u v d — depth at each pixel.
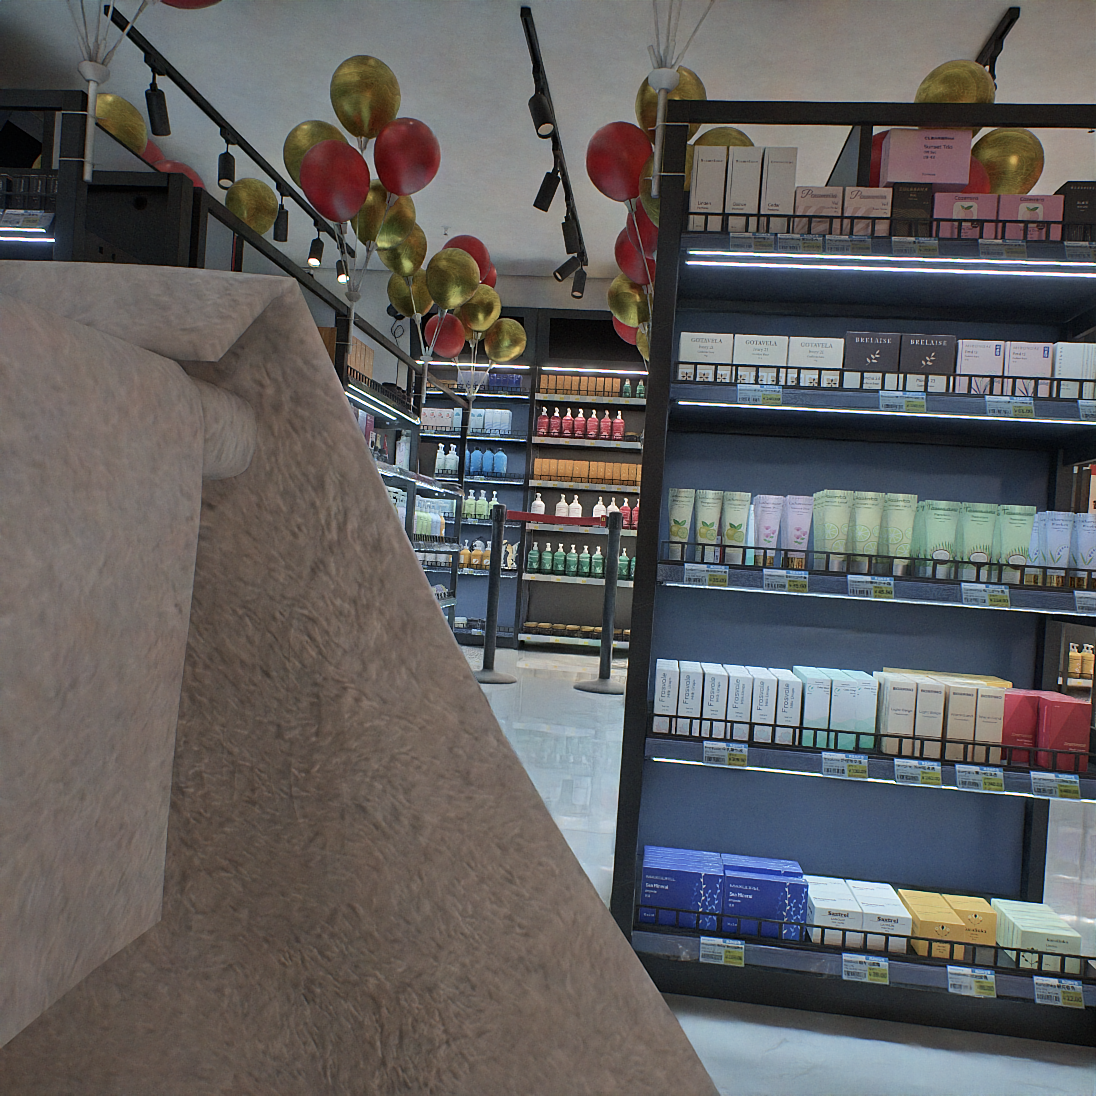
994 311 1.809
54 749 0.166
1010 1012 1.506
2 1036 0.159
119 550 0.185
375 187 3.128
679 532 1.556
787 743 1.533
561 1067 0.278
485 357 6.672
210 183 5.615
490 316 4.815
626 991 0.283
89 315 0.228
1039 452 1.827
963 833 1.841
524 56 3.910
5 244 1.837
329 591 0.276
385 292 7.165
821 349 1.529
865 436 1.836
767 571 1.507
